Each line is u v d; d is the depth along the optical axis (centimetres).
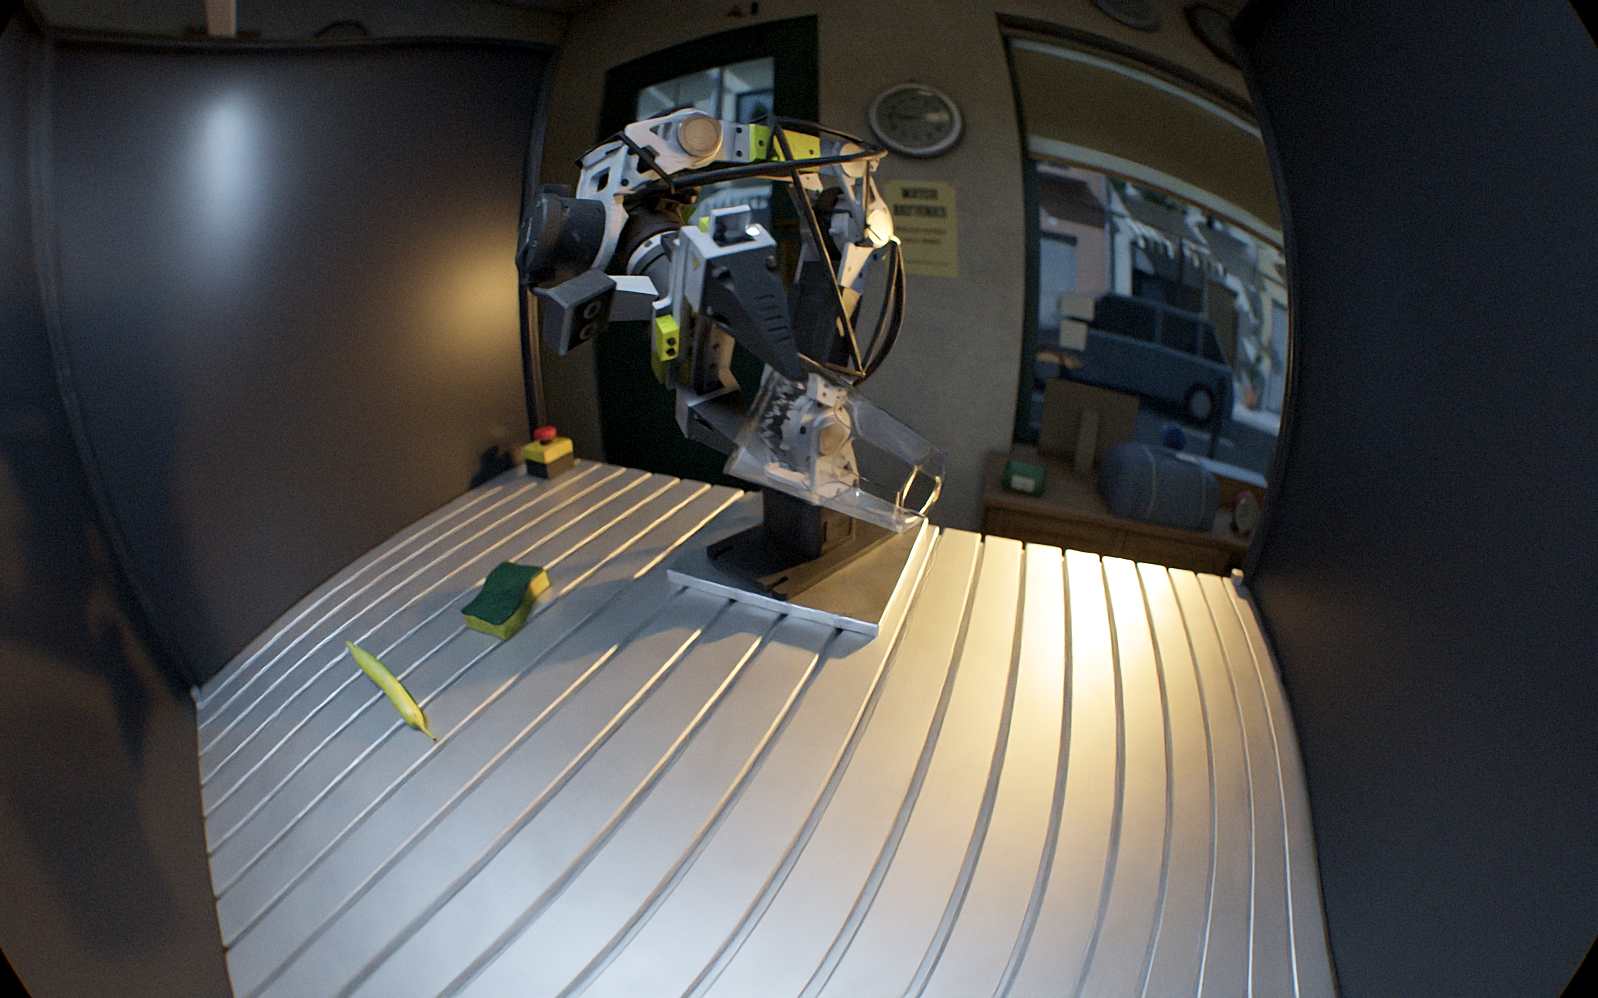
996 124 102.8
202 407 16.9
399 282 52.8
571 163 156.0
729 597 53.5
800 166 30.2
